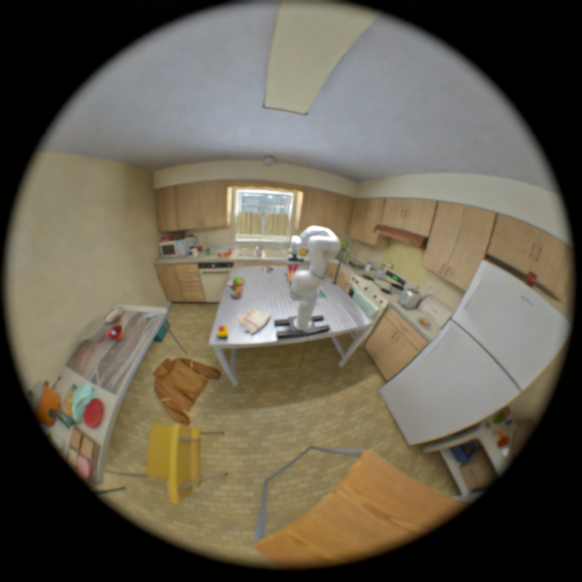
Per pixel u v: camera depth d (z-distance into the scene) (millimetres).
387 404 899
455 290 826
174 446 196
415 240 1017
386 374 1144
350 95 288
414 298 1034
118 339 524
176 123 419
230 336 800
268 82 231
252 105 442
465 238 556
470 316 395
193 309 2058
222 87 240
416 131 342
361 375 1318
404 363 955
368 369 1385
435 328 835
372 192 1605
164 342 1342
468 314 410
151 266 1526
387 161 898
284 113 541
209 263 1843
